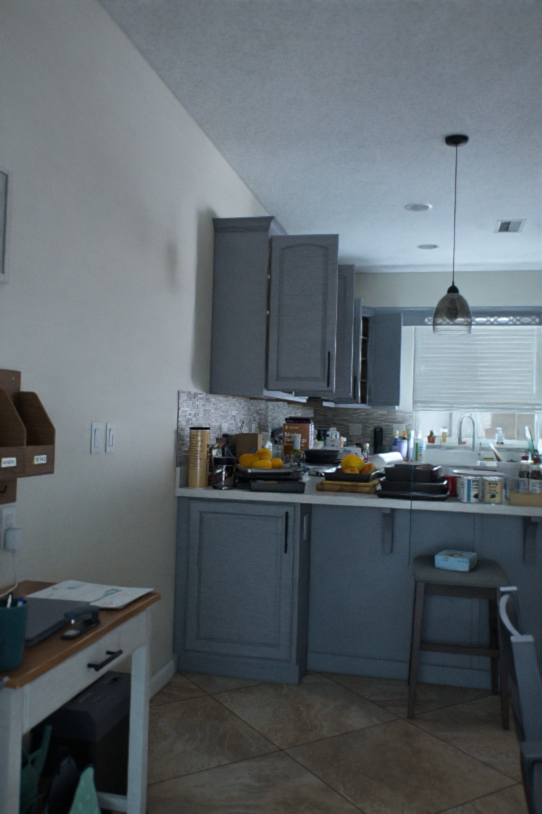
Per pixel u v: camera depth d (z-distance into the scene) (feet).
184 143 11.263
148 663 6.662
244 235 12.723
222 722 9.635
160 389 10.542
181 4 8.401
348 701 10.487
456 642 11.264
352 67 9.775
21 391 6.919
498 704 10.543
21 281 6.979
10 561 6.915
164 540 10.848
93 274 8.421
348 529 11.695
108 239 8.778
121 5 8.459
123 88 9.082
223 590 11.062
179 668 11.518
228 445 13.981
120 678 7.789
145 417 10.026
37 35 7.146
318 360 12.475
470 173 13.757
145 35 9.111
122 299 9.206
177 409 11.252
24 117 6.960
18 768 4.593
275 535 10.898
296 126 11.797
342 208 16.267
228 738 9.160
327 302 12.467
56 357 7.653
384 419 22.955
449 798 7.852
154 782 8.006
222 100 10.912
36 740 7.039
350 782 8.136
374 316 21.885
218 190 13.027
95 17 8.313
